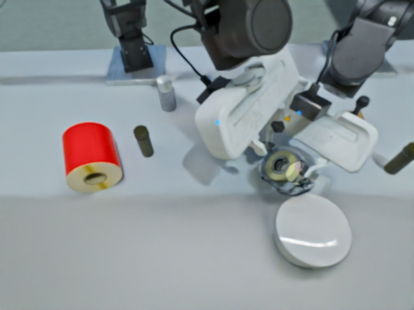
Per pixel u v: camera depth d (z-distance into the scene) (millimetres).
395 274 444
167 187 543
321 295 429
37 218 513
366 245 471
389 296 426
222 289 437
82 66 763
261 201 522
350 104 658
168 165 572
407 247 467
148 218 508
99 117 653
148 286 443
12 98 697
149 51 765
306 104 351
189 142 605
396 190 528
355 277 443
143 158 584
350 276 444
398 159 513
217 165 570
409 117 631
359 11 375
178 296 433
